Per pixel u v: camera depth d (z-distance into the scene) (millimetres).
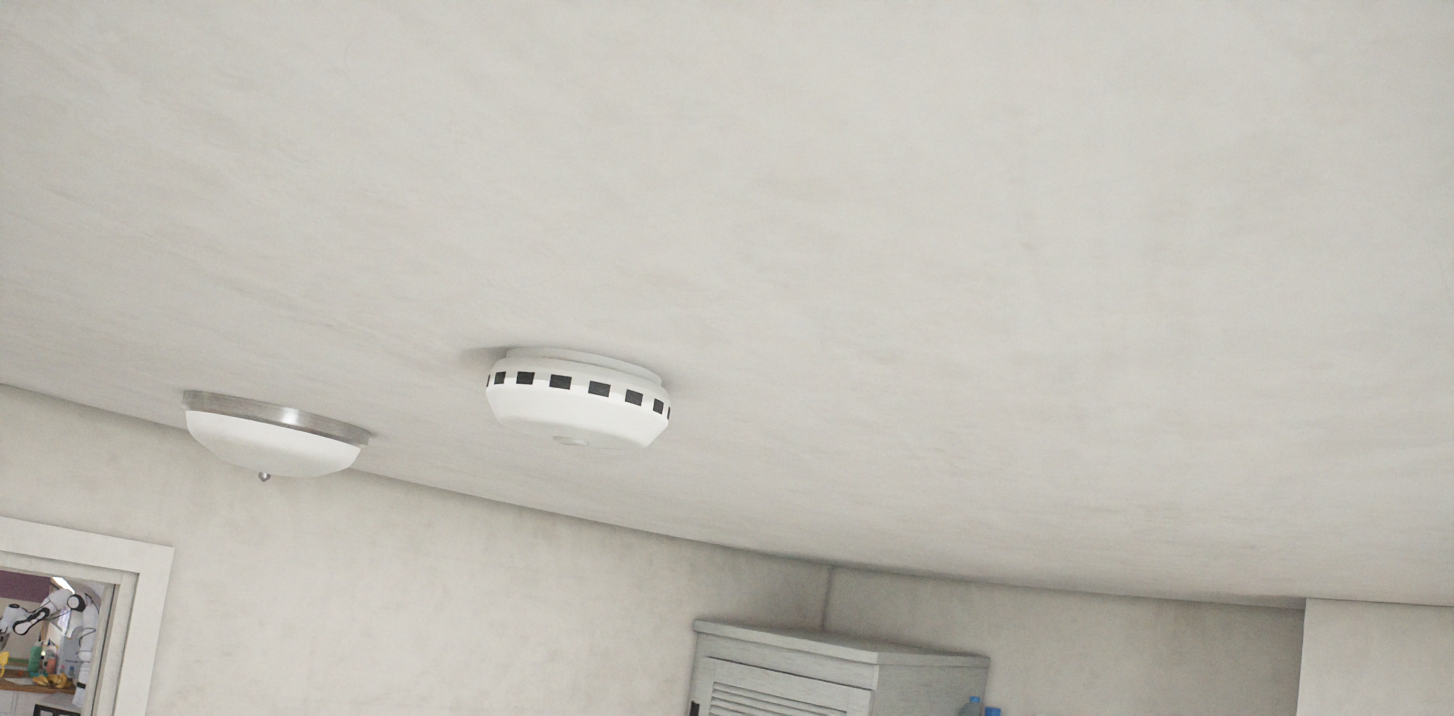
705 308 426
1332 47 171
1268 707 2620
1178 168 232
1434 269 259
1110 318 354
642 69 228
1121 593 2880
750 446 824
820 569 3707
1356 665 1908
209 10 222
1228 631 2760
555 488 1727
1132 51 187
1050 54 194
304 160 316
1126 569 1738
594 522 2869
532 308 471
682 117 250
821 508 1311
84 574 1799
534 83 242
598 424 549
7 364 1261
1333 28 165
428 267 426
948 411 564
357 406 991
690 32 209
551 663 2722
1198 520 901
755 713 2920
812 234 319
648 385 565
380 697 2308
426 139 286
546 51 226
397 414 1001
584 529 2839
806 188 283
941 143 242
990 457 702
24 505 1717
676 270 379
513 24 215
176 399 1295
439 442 1229
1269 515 806
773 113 241
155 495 1924
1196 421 496
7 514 1691
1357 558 1074
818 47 207
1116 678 2944
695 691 3088
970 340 412
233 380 955
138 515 1893
